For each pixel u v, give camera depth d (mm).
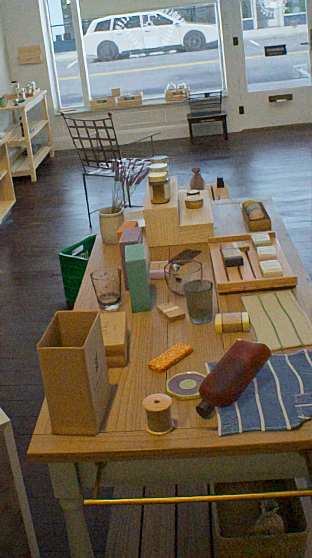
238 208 2578
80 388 1288
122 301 1912
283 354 1512
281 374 1434
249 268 1966
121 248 1945
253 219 2333
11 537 1426
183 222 2298
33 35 7818
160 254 2225
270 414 1301
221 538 1602
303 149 6640
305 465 1306
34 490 2341
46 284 4186
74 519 1393
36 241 5002
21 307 3899
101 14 7905
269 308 1740
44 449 1291
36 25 7783
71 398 1299
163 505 1889
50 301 3931
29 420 2778
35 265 4527
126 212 2715
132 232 2006
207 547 1709
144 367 1547
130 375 1521
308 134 7250
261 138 7353
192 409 1360
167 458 1253
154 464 1343
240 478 1330
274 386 1394
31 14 7755
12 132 7194
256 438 1238
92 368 1319
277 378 1421
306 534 1580
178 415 1346
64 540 2084
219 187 3369
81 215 5484
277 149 6777
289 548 1598
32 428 2719
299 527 1677
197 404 1375
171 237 2285
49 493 2317
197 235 2273
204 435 1270
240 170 6186
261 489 1885
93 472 1365
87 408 1296
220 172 6210
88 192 6131
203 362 1534
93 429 1309
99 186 6284
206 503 1873
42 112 8055
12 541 1429
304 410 1291
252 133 7659
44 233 5159
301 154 6460
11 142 6716
